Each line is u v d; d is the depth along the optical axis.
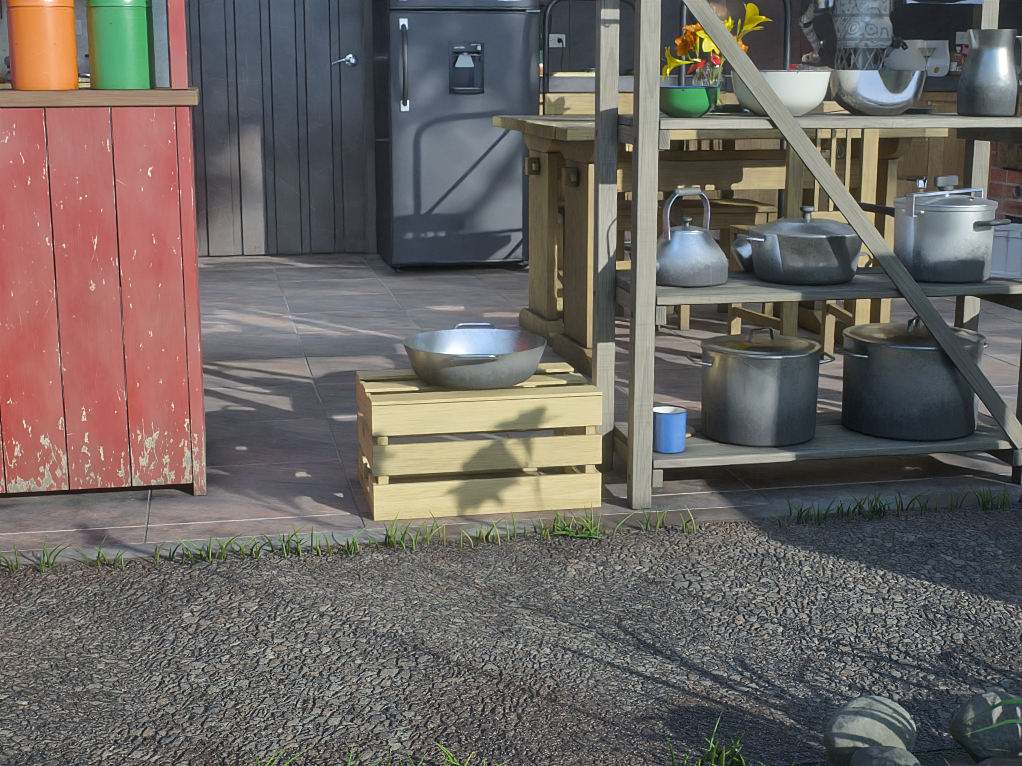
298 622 2.560
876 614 2.596
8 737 2.116
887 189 4.774
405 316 5.702
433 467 3.133
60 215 3.128
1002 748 1.953
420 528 2.947
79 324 3.183
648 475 3.199
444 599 2.671
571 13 8.100
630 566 2.848
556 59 8.136
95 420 3.232
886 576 2.790
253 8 7.267
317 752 2.073
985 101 3.246
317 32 7.353
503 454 3.158
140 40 3.143
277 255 7.551
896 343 3.333
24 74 3.104
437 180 6.765
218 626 2.541
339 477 3.465
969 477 3.462
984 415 4.080
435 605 2.642
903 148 4.683
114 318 3.195
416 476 3.463
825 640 2.478
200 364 3.280
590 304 4.623
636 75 3.031
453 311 5.818
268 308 5.891
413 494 3.136
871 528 3.081
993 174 7.469
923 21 8.521
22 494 3.325
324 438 3.830
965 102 3.278
